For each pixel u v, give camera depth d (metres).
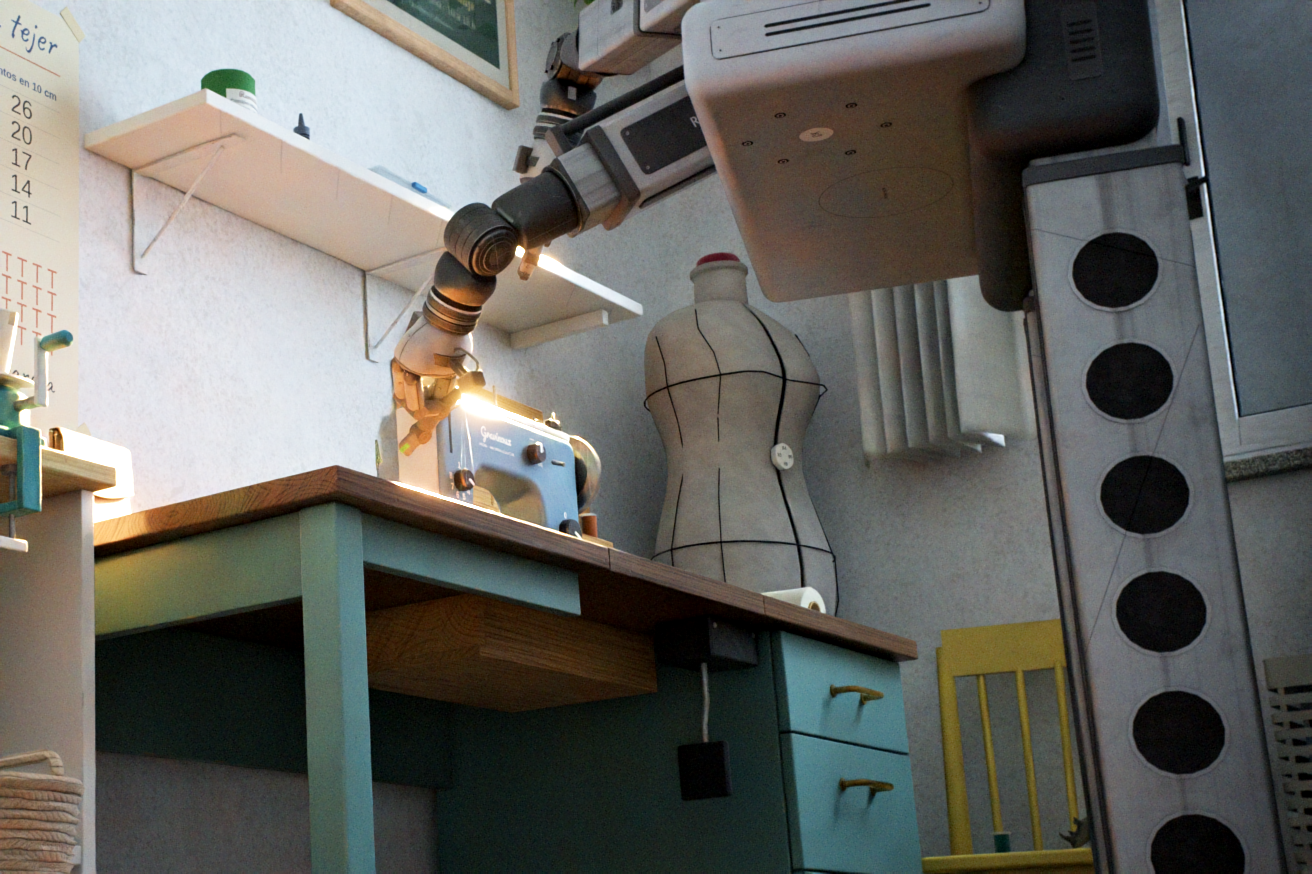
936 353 3.482
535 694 2.751
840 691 2.844
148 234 2.779
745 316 3.544
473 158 3.495
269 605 2.061
